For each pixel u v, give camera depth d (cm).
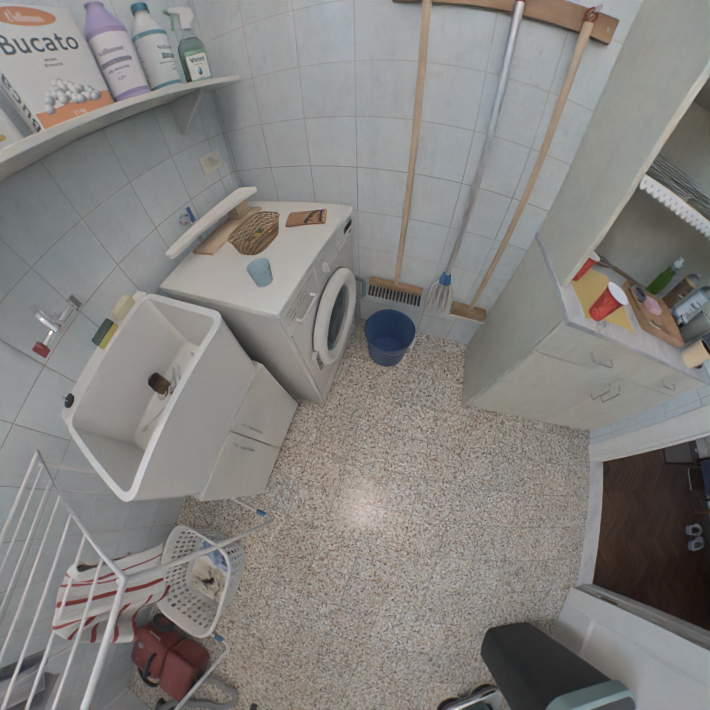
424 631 60.0
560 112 31.8
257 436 82.0
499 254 80.6
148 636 35.1
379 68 41.7
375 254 110.0
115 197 40.5
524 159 52.2
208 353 48.4
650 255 49.5
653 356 41.4
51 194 22.1
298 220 76.7
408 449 115.0
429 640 56.5
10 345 20.5
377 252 108.6
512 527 87.3
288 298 58.4
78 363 41.6
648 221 41.5
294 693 37.1
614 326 47.4
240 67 42.7
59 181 22.6
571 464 100.9
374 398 130.5
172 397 40.5
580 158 39.9
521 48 24.5
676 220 33.8
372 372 139.1
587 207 40.7
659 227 40.0
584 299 52.5
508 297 94.0
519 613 57.7
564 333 53.6
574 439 109.0
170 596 51.7
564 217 52.6
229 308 60.9
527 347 69.7
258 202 91.6
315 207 84.9
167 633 42.1
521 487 98.7
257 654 49.2
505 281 97.3
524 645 37.3
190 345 77.8
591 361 57.7
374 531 92.7
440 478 106.0
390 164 70.6
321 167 77.6
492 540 85.1
